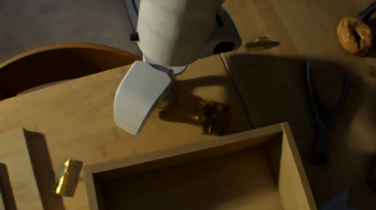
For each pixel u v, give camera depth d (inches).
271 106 21.08
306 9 24.98
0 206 15.18
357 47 23.18
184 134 19.42
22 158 16.64
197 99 20.40
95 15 65.04
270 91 21.49
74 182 17.35
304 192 15.38
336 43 24.18
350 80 23.07
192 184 17.69
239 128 20.13
